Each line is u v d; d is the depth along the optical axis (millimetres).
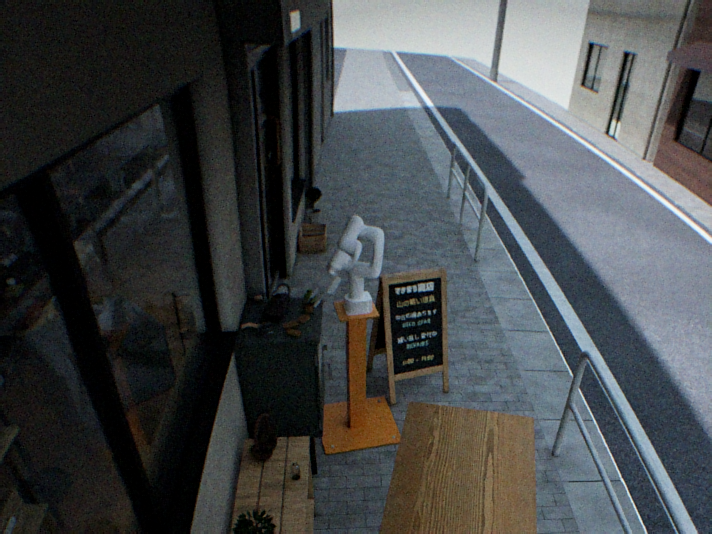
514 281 5284
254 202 2416
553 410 3949
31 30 794
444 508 1880
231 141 2131
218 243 2161
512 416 2242
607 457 3690
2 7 745
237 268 2509
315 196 5566
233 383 2537
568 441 3745
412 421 2150
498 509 1906
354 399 3391
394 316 3435
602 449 3737
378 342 3791
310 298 2637
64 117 854
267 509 2418
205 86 1678
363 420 3539
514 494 1961
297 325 2638
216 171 1936
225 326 2480
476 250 5416
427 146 8972
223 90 1918
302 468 2602
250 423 2887
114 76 1034
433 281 3430
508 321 4720
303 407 2875
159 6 1286
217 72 1817
